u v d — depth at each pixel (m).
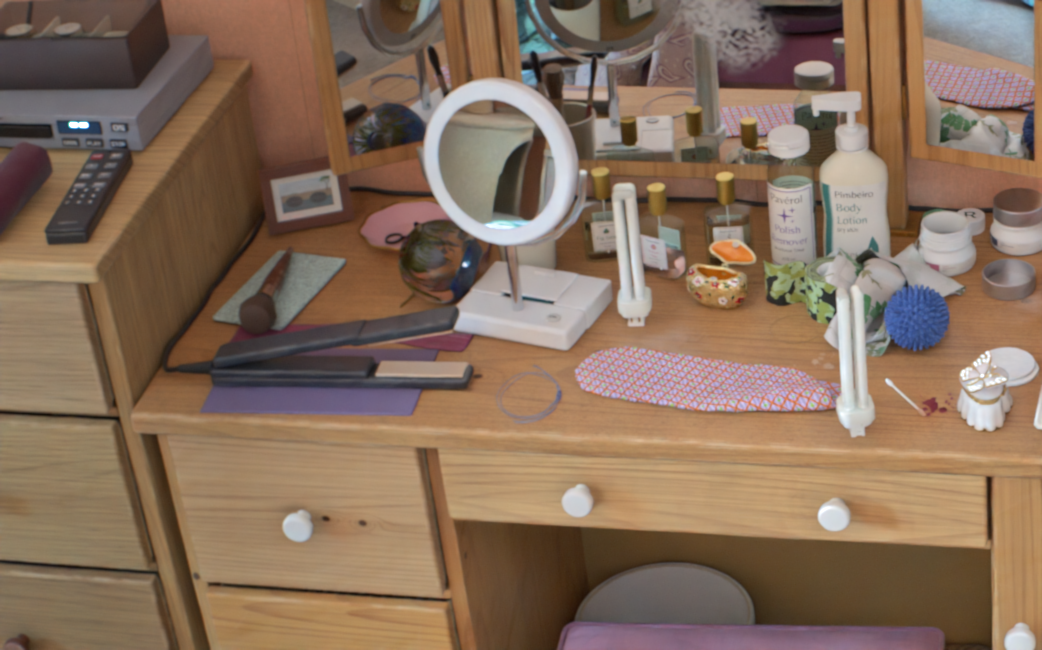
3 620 2.656
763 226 2.729
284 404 2.451
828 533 2.451
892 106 2.620
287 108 2.774
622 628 2.606
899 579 3.042
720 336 2.545
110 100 2.539
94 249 2.368
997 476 2.375
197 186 2.614
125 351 2.453
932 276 2.595
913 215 2.731
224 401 2.458
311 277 2.649
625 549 3.062
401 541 2.519
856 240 2.615
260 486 2.498
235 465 2.486
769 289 2.586
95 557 2.583
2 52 2.543
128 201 2.447
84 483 2.524
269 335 2.561
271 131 2.794
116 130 2.513
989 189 2.741
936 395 2.449
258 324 2.546
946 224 2.655
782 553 3.038
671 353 2.512
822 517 2.407
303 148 2.803
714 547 3.045
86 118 2.513
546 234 2.479
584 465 2.435
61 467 2.515
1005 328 2.548
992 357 2.489
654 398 2.445
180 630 2.655
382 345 2.544
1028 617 2.485
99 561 2.586
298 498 2.501
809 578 3.057
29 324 2.410
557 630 2.955
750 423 2.414
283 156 2.812
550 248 2.638
